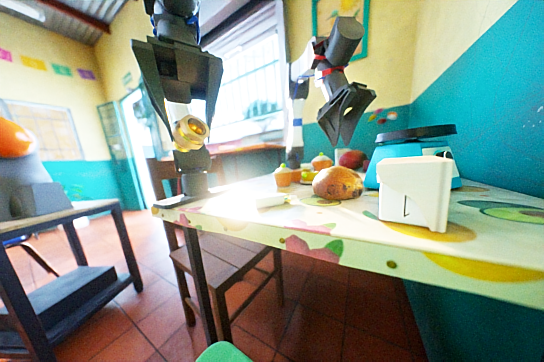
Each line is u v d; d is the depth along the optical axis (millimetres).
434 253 133
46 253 1690
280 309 847
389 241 150
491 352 322
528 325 254
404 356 614
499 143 317
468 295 393
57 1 1976
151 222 2390
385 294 883
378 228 176
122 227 959
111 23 2334
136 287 1033
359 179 295
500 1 323
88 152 2792
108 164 3017
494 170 327
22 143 661
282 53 1117
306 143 1252
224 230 259
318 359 627
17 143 648
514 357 275
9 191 653
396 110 939
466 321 398
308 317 793
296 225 202
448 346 472
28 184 675
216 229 273
